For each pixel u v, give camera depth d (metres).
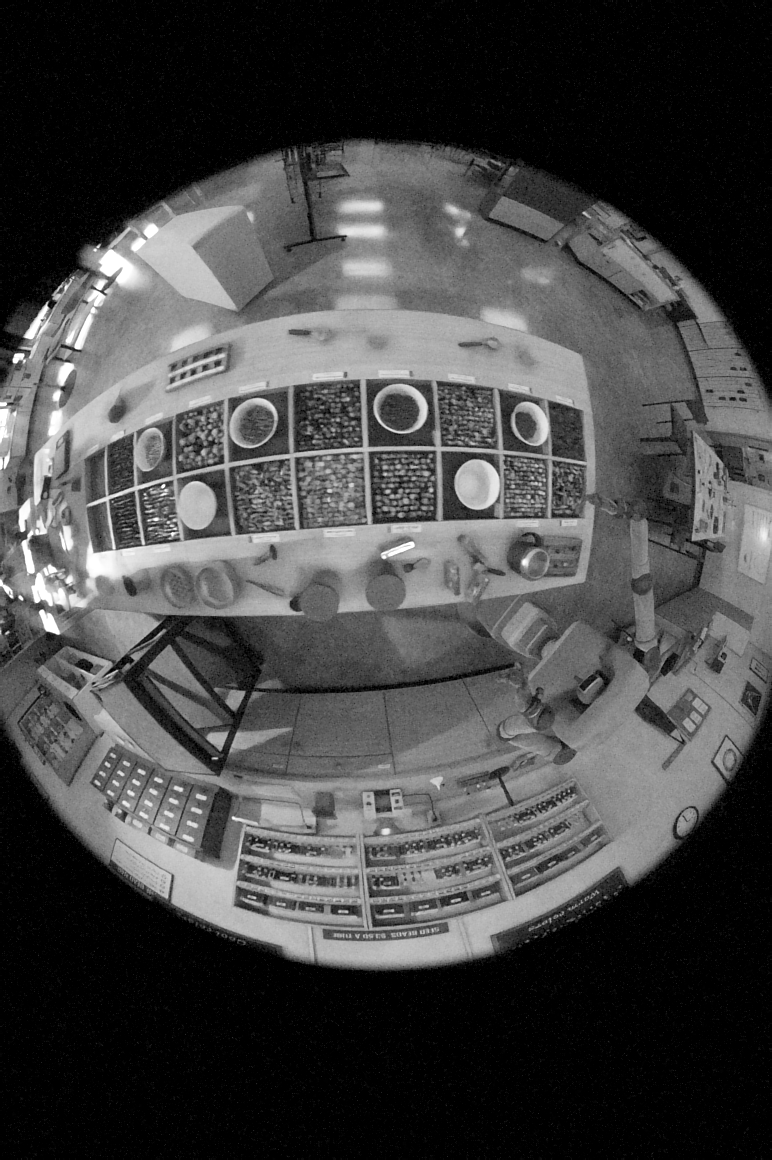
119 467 0.565
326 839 0.837
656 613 2.013
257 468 0.647
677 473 1.734
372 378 0.592
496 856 0.607
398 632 1.813
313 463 0.655
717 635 1.359
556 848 0.500
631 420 1.529
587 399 0.636
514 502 0.734
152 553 0.646
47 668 0.969
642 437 1.581
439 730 1.389
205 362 0.501
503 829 0.787
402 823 1.042
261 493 0.660
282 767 1.101
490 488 0.701
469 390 0.640
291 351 0.546
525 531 0.740
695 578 2.348
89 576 0.625
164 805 0.662
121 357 0.969
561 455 0.698
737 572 1.239
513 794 1.109
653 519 1.611
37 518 0.480
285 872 0.564
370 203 0.743
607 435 1.559
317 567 0.711
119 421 0.505
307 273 1.059
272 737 1.317
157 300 0.849
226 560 0.680
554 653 0.920
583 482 0.725
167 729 0.682
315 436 0.631
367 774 1.100
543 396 0.630
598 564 1.866
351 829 0.998
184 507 0.621
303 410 0.612
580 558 0.791
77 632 1.559
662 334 1.129
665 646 1.765
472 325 0.557
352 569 0.721
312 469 0.653
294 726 1.441
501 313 1.250
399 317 0.541
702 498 1.026
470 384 0.615
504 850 0.660
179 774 0.993
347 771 1.118
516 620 1.305
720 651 1.035
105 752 0.869
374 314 0.533
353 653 1.828
